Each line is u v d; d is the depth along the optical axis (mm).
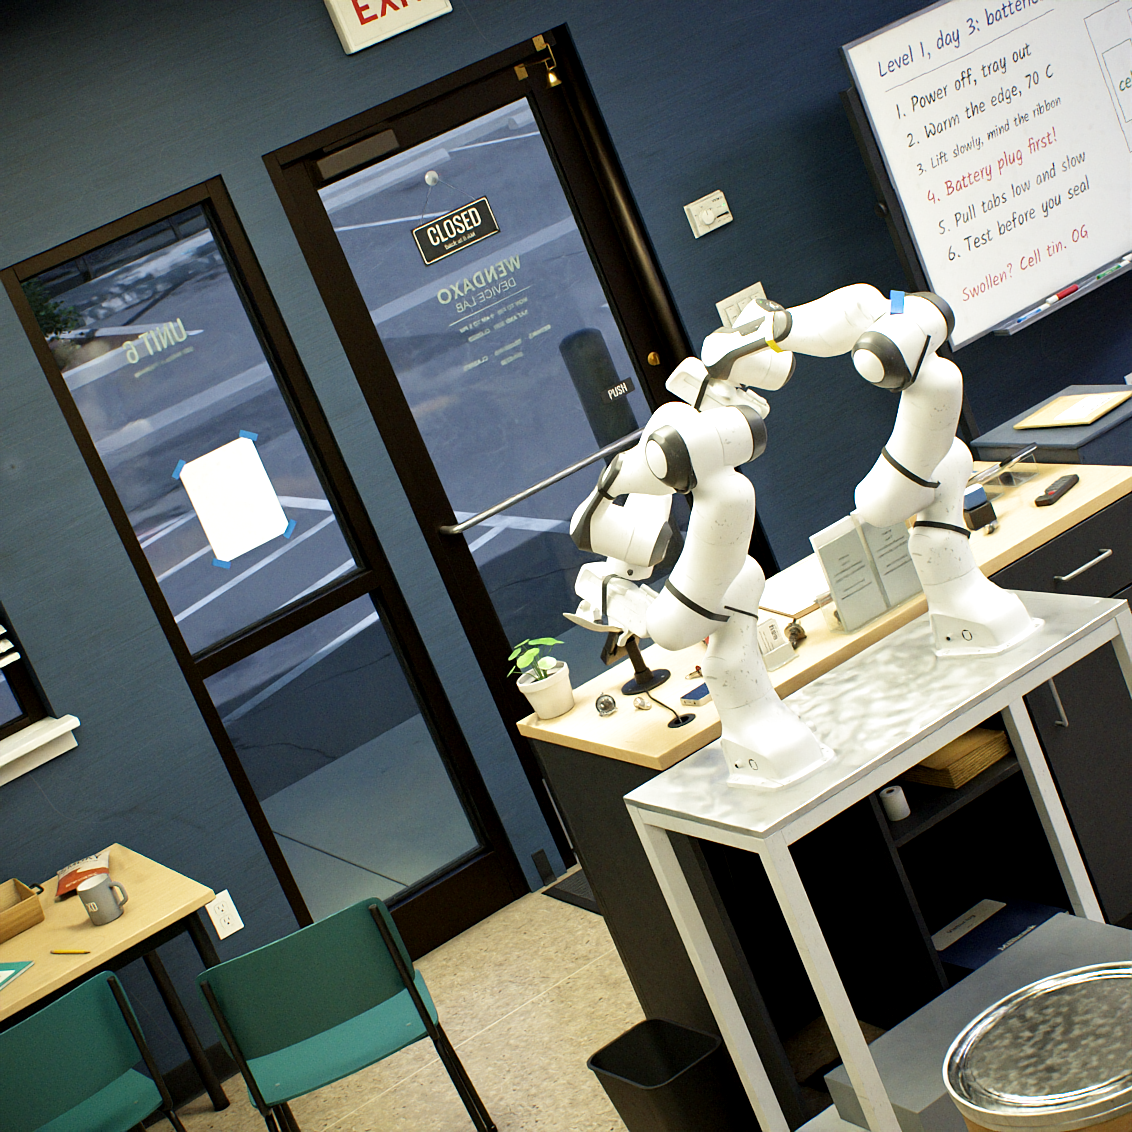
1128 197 7328
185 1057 6622
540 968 6574
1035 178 7168
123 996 5387
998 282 7126
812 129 7371
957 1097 3858
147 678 6516
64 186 6343
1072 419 5712
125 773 6502
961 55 7025
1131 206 7335
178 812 6575
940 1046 4874
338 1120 6182
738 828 4441
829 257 7423
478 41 6855
